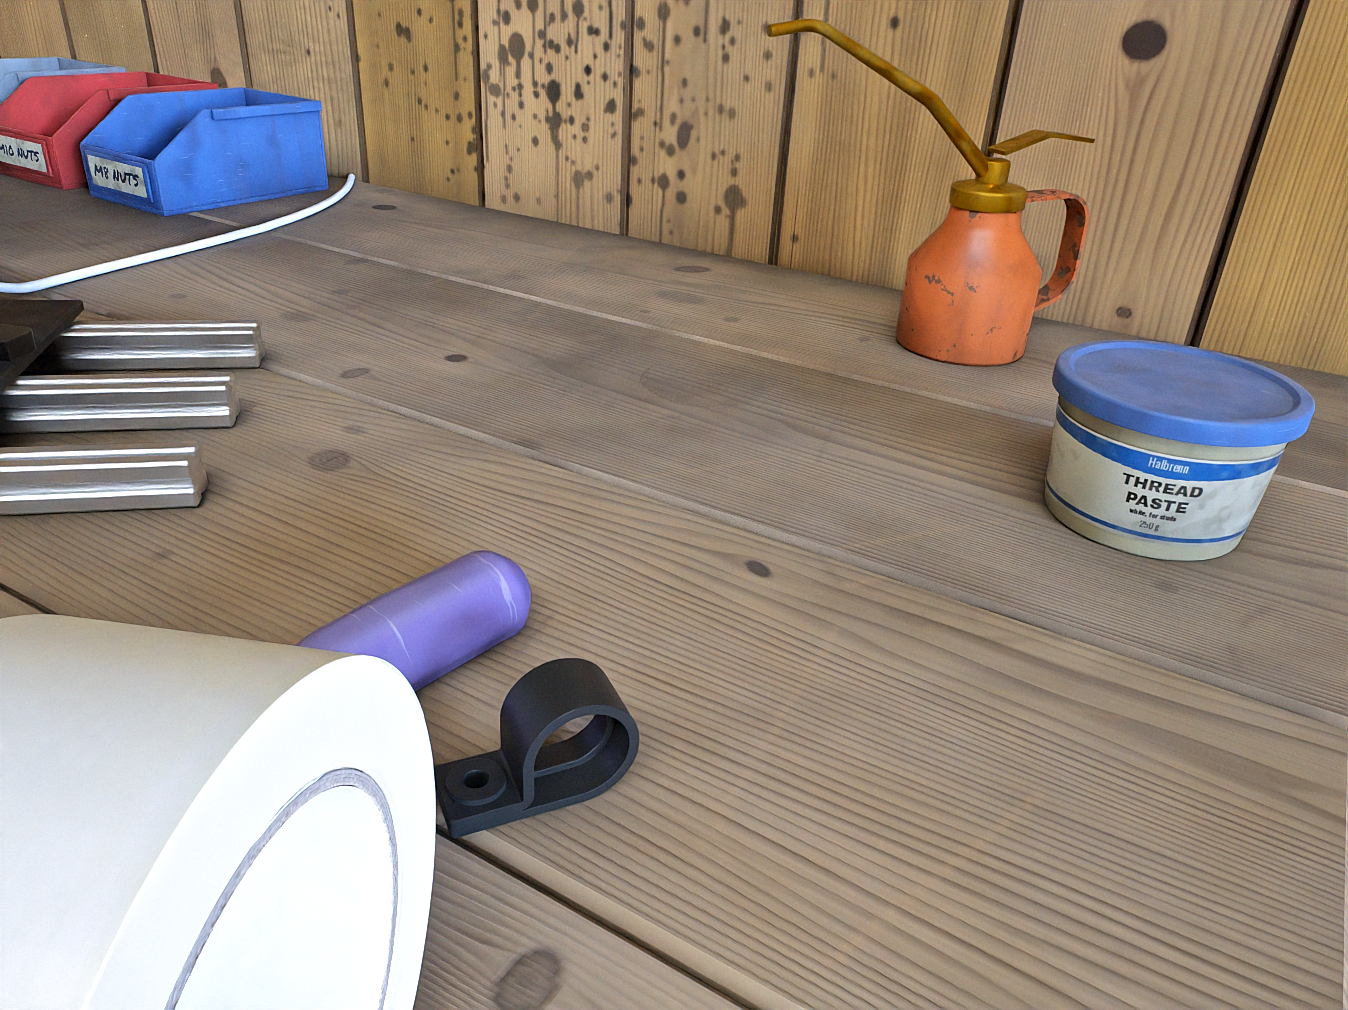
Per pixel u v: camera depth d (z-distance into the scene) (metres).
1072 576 0.387
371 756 0.164
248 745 0.123
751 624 0.348
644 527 0.404
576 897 0.247
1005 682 0.327
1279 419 0.370
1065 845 0.267
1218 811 0.281
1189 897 0.254
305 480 0.426
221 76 1.018
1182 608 0.371
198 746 0.119
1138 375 0.410
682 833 0.264
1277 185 0.593
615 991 0.223
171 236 0.754
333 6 0.911
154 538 0.380
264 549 0.376
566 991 0.222
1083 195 0.647
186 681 0.132
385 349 0.568
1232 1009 0.228
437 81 0.882
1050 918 0.246
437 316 0.624
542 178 0.861
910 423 0.511
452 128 0.893
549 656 0.327
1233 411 0.379
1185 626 0.361
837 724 0.305
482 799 0.260
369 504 0.410
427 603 0.302
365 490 0.421
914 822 0.271
